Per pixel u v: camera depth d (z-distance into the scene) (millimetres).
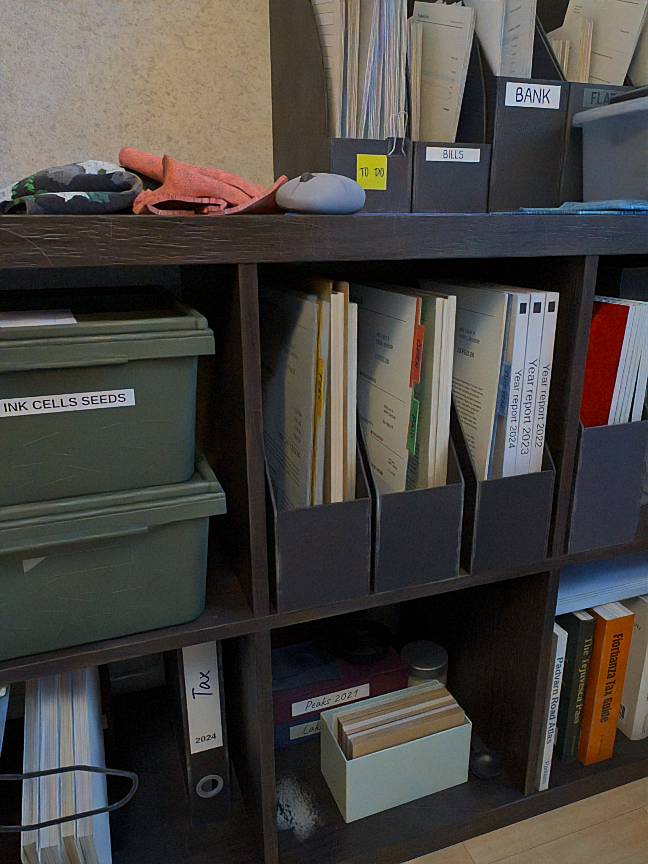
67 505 538
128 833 811
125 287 834
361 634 1037
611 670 869
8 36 774
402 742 823
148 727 981
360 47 689
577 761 917
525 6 758
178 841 800
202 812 812
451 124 747
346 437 623
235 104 879
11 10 767
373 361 733
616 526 771
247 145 899
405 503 660
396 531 666
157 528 578
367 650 1013
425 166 746
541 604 780
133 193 605
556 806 885
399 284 768
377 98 718
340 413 624
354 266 1002
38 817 575
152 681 1077
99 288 824
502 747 900
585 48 834
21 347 490
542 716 827
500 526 708
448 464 700
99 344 507
